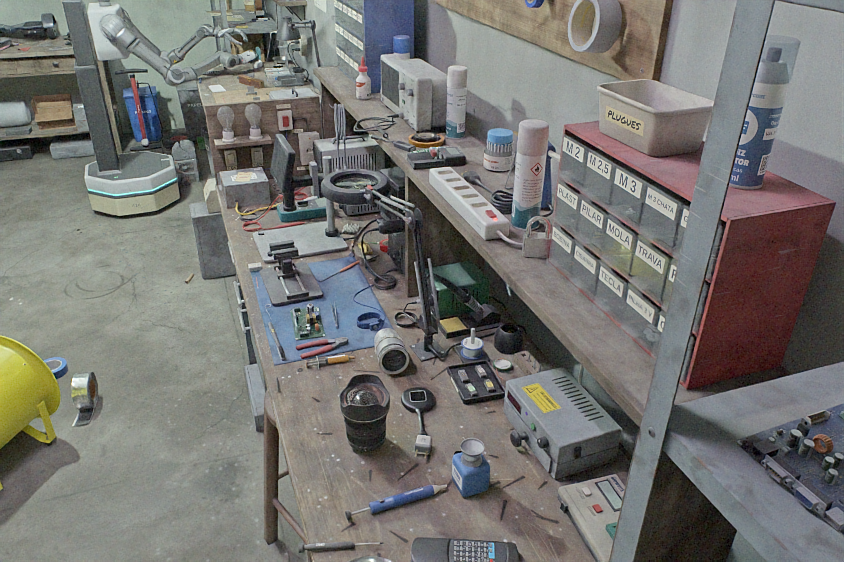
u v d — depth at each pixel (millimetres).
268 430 1941
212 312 3364
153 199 4269
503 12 1666
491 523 1217
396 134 1837
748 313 882
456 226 1384
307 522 1215
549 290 1138
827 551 545
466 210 1351
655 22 1161
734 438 655
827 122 902
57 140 5262
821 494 579
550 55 1524
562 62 1482
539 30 1521
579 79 1431
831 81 887
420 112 1798
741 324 888
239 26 4746
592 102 1400
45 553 2152
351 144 2496
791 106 951
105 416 2705
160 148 5420
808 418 665
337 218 2317
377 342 1599
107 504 2323
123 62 5479
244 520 2270
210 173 4965
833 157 902
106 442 2580
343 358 1614
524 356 1609
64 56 4838
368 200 1808
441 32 2096
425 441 1360
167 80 3955
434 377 1575
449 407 1486
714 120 538
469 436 1408
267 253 2047
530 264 1215
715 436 657
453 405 1492
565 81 1483
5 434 2332
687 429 666
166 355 3056
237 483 2410
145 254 3880
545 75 1558
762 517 573
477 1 1791
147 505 2321
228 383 2889
